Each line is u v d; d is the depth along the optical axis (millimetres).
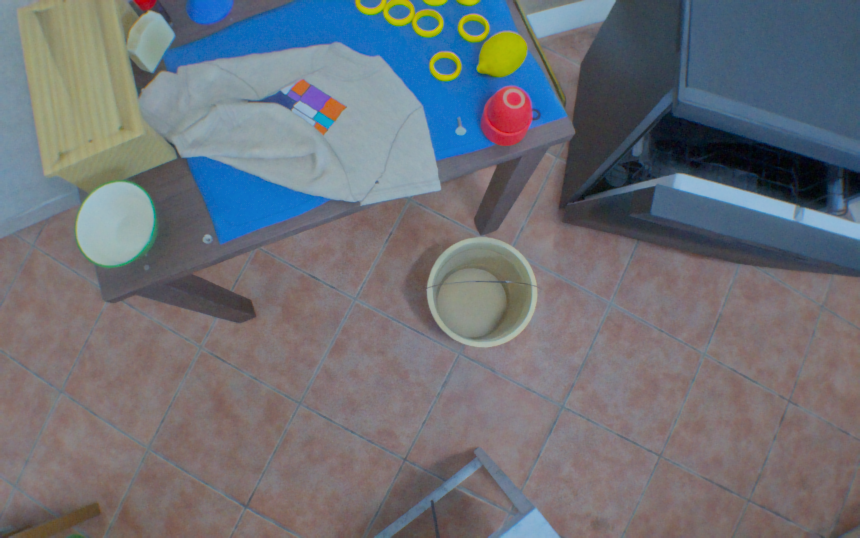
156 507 1561
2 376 1598
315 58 954
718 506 1610
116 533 1544
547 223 1723
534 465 1615
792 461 1636
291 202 926
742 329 1694
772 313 1705
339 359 1643
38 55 806
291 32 972
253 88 949
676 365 1671
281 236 927
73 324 1631
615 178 1595
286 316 1657
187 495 1570
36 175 1443
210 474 1582
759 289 1715
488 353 1659
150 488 1568
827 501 1620
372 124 948
